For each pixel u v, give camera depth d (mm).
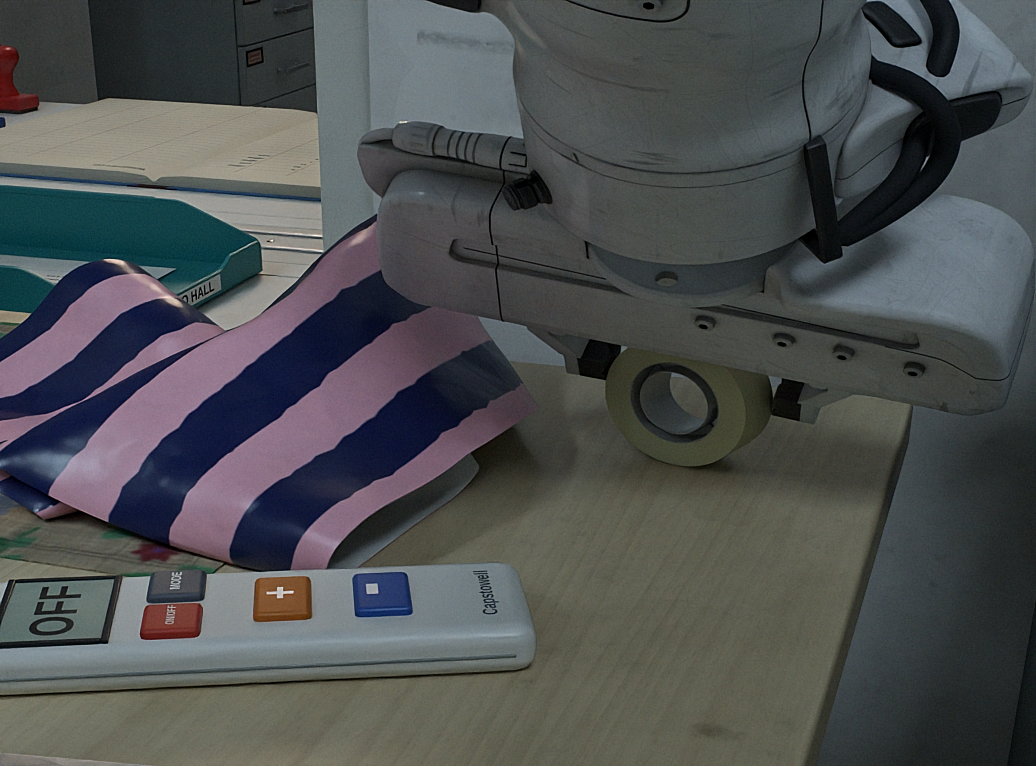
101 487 521
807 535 531
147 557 510
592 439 611
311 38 4006
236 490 504
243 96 3734
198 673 431
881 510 556
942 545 951
